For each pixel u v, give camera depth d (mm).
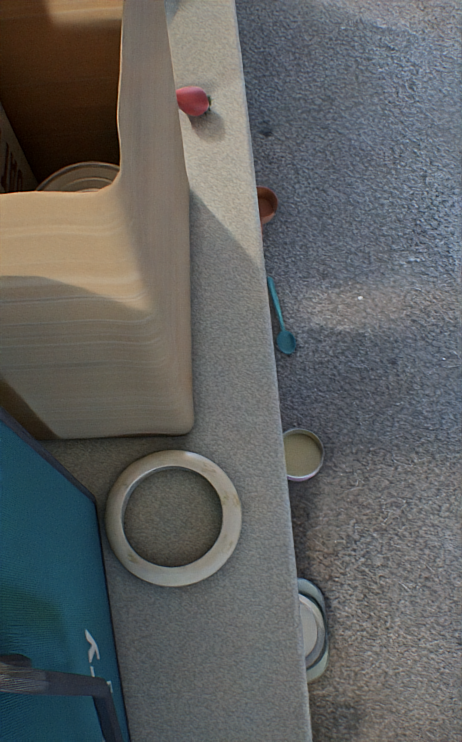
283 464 549
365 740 1346
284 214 1606
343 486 1465
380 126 1659
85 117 514
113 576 529
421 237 1591
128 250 277
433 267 1574
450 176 1627
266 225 1600
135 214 270
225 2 649
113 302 318
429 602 1408
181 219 520
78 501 477
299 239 1592
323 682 1375
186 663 514
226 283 581
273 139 1652
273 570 529
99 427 524
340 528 1446
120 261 282
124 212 255
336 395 1509
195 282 582
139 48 299
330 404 1505
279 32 1727
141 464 533
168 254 411
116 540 520
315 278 1570
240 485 544
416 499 1457
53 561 379
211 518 538
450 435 1487
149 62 336
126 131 261
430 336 1537
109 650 492
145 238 301
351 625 1400
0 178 467
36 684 240
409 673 1376
